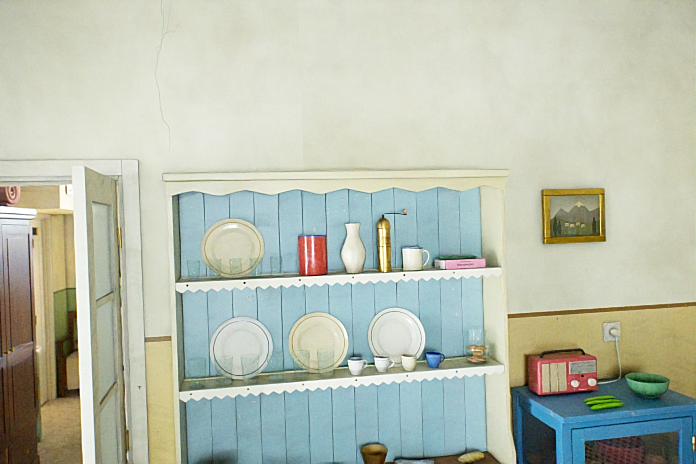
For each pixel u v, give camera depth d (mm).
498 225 2190
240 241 2144
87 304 1616
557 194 2418
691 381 2579
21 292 4053
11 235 3923
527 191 2416
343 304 2239
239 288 1983
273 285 2006
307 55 2230
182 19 2138
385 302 2272
